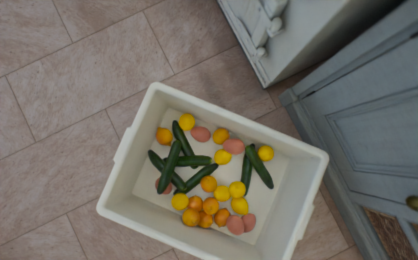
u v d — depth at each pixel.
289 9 0.537
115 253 0.938
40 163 0.960
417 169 0.518
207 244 0.758
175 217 0.895
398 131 0.526
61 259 0.936
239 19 0.726
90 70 0.985
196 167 0.927
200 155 0.884
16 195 0.952
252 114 0.974
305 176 0.767
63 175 0.957
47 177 0.957
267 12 0.557
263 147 0.901
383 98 0.511
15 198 0.951
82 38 0.995
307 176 0.754
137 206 0.840
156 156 0.912
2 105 0.976
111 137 0.967
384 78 0.483
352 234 0.930
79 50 0.991
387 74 0.472
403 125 0.506
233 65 0.987
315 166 0.729
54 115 0.973
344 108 0.648
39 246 0.940
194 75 0.984
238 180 0.952
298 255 0.938
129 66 0.986
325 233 0.944
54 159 0.961
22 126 0.970
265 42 0.725
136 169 0.893
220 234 0.912
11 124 0.971
